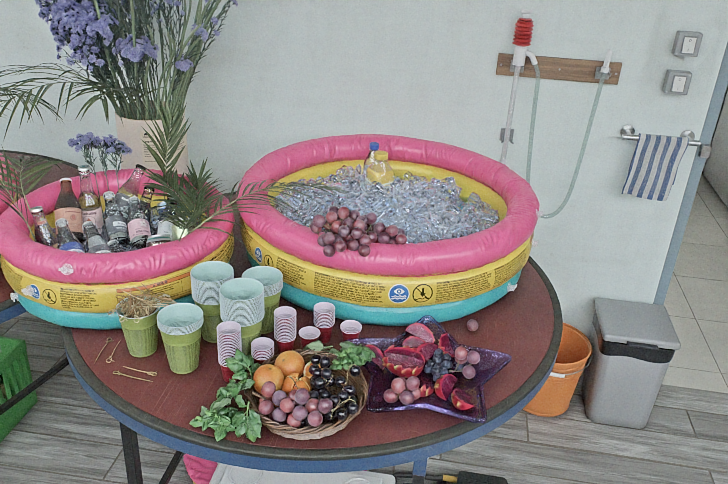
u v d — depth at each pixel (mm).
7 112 2692
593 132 2382
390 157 2354
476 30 2292
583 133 2389
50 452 2338
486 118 2417
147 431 1448
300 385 1461
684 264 3707
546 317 1848
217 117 2568
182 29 2364
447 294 1723
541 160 2454
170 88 2188
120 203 1975
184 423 1436
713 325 3206
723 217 4259
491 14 2263
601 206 2496
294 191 1891
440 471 2342
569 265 2618
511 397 1556
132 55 2009
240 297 1607
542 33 2265
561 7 2222
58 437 2399
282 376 1476
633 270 2587
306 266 1733
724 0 2144
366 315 1744
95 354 1621
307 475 1802
